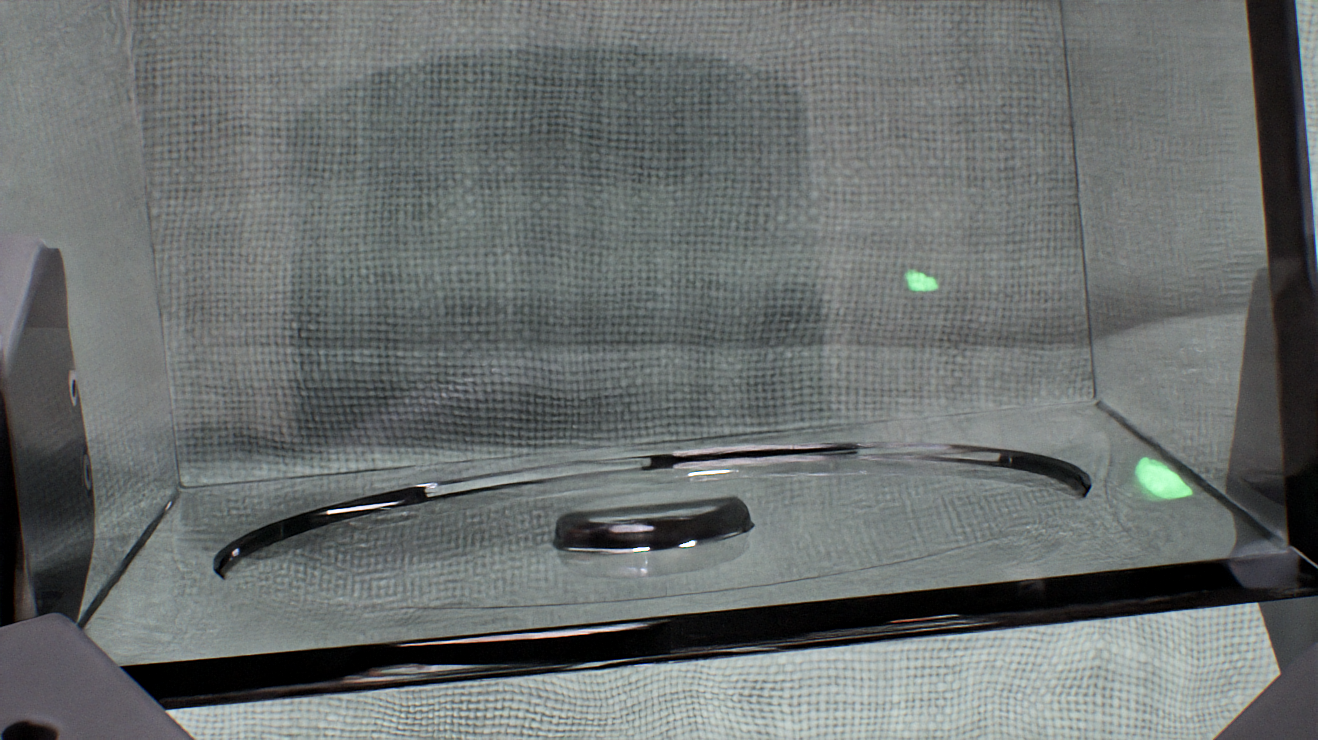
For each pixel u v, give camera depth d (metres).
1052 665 0.264
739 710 0.264
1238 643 0.264
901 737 0.265
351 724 0.264
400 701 0.264
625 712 0.264
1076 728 0.265
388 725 0.264
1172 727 0.265
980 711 0.265
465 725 0.264
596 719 0.264
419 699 0.264
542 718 0.264
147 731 0.142
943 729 0.265
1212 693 0.265
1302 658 0.150
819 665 0.264
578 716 0.264
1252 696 0.265
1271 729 0.144
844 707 0.265
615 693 0.264
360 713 0.264
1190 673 0.264
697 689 0.264
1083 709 0.265
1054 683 0.264
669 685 0.264
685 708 0.264
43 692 0.144
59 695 0.144
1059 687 0.264
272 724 0.264
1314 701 0.147
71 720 0.142
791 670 0.264
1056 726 0.265
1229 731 0.144
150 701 0.144
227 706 0.264
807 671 0.264
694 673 0.264
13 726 0.142
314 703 0.264
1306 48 0.259
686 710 0.264
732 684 0.264
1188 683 0.265
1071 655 0.264
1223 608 0.263
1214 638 0.264
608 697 0.264
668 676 0.264
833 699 0.264
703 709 0.264
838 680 0.264
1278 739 0.144
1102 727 0.265
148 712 0.143
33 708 0.143
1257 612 0.264
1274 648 0.204
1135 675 0.264
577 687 0.264
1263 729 0.144
